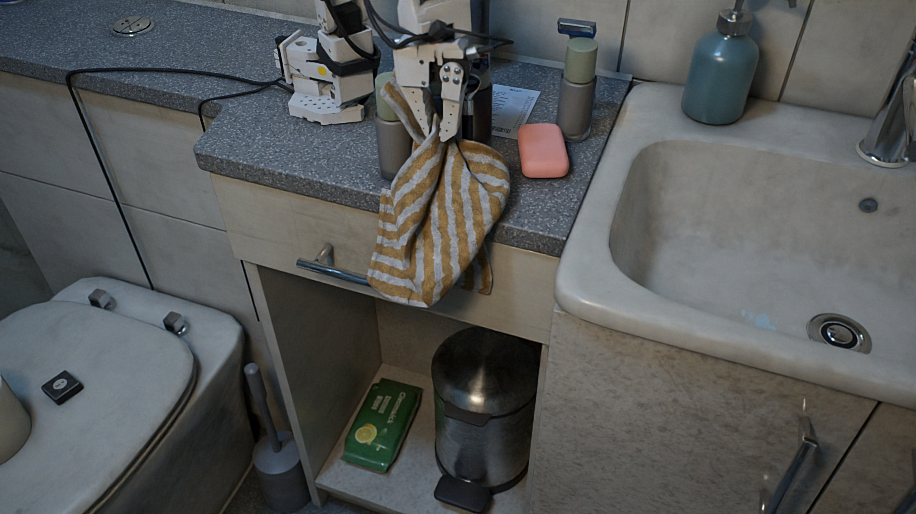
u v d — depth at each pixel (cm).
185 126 98.7
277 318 107.1
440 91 77.4
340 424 141.5
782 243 88.3
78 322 116.4
